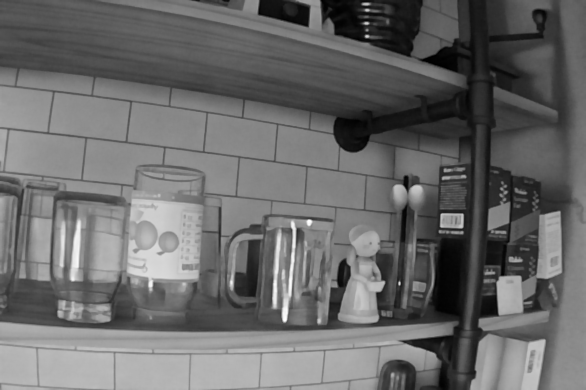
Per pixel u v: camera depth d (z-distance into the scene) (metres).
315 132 0.877
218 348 0.481
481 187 0.599
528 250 0.718
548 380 0.749
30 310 0.458
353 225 0.907
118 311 0.525
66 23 0.487
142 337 0.448
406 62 0.591
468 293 0.595
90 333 0.426
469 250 0.601
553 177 0.800
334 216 0.890
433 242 0.774
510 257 0.699
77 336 0.421
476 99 0.606
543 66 0.827
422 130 0.936
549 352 0.759
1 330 0.389
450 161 1.018
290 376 0.847
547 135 0.817
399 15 0.708
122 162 0.731
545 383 0.753
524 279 0.717
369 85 0.675
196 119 0.783
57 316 0.454
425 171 0.985
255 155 0.827
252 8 0.547
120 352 0.722
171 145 0.765
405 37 0.717
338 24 0.731
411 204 0.597
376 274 0.608
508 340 0.797
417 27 0.759
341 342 0.543
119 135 0.729
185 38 0.537
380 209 0.934
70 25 0.493
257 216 0.826
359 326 0.564
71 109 0.696
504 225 0.689
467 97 0.623
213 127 0.795
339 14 0.729
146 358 0.739
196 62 0.626
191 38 0.537
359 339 0.554
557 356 0.742
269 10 0.556
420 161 0.980
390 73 0.612
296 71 0.640
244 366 0.810
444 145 1.011
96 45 0.563
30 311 0.454
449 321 0.617
